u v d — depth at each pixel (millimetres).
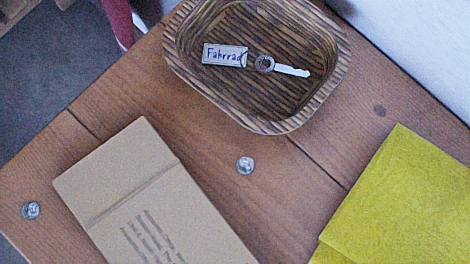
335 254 890
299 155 940
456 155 935
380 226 891
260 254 910
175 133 950
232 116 901
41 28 1925
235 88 956
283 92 953
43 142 951
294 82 956
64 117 959
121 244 903
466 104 914
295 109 943
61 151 948
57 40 1915
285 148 942
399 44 931
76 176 925
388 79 962
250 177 934
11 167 944
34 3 1862
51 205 930
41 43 1914
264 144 944
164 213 911
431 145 925
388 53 968
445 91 930
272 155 940
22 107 1872
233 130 950
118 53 1902
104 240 905
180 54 935
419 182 902
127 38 1399
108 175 925
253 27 977
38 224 925
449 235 883
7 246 1784
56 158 945
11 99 1878
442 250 880
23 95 1880
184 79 915
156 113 958
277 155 940
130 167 927
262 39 972
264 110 948
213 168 938
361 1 923
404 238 887
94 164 929
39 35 1920
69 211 928
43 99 1876
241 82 958
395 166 906
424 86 960
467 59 841
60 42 1914
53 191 935
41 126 1858
